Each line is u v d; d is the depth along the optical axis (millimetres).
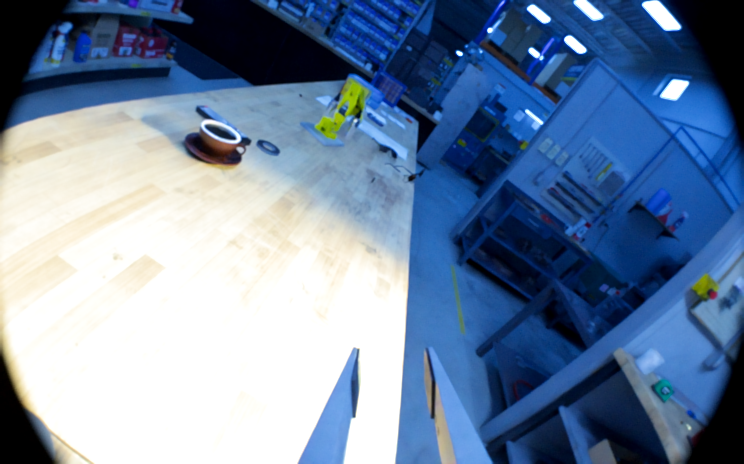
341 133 1734
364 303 751
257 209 793
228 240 657
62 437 281
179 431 362
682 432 1021
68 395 315
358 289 778
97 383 345
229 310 535
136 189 612
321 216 943
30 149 514
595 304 4161
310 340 584
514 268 4099
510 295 3733
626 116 3157
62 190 504
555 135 3360
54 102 1810
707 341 1289
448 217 4702
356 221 1046
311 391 508
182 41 4132
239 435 399
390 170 1724
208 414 397
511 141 8414
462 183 7416
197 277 547
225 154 840
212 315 510
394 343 705
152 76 2828
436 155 6215
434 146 6148
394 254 1021
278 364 511
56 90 1902
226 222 694
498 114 7529
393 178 1643
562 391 1513
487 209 3730
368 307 748
